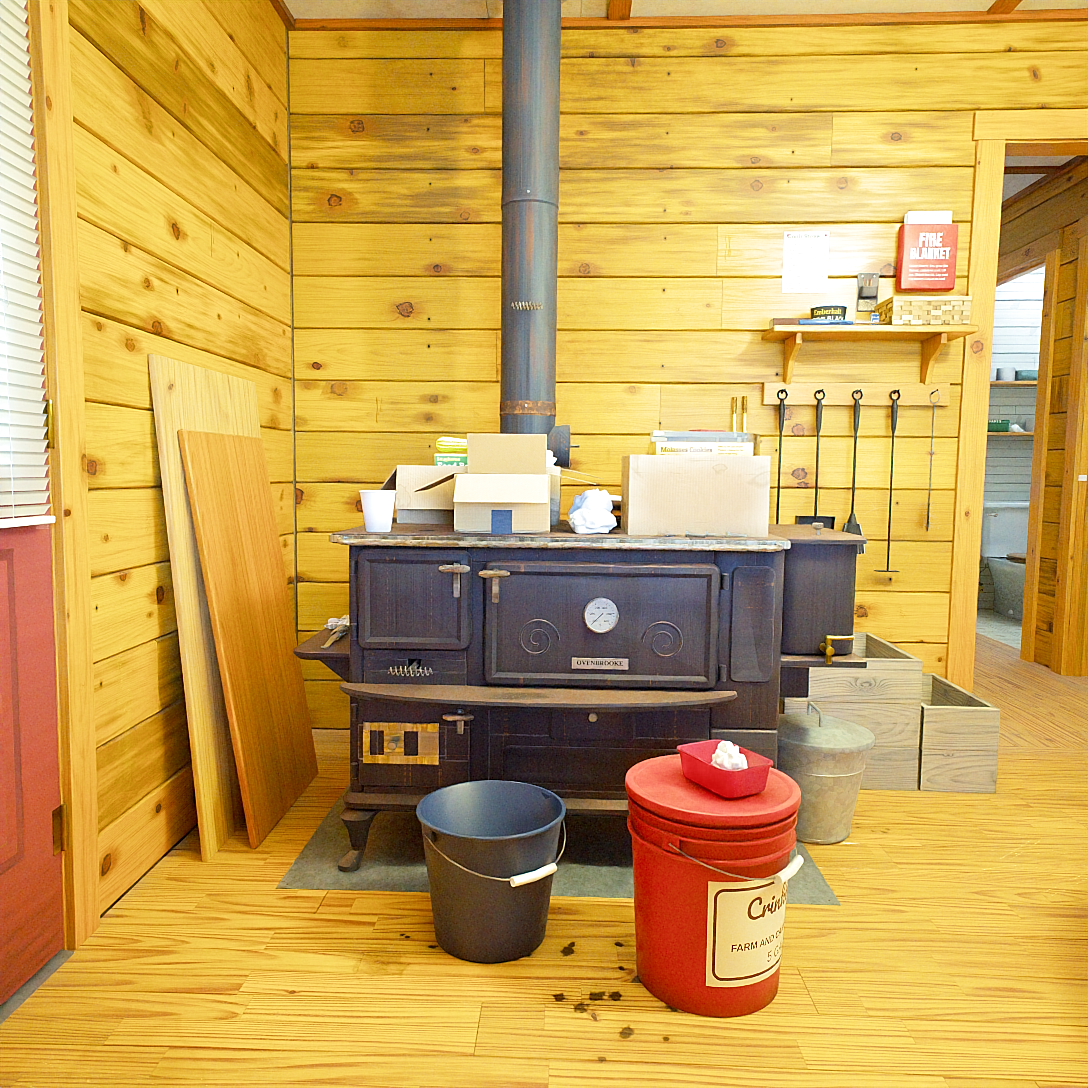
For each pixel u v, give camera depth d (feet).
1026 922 6.056
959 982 5.328
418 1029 4.807
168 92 6.786
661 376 9.767
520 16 8.052
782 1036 4.789
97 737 5.875
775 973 5.082
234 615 7.202
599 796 6.605
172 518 6.585
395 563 6.456
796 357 9.693
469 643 6.494
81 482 5.525
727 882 4.820
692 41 9.447
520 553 6.467
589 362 9.784
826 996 5.158
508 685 6.557
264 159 8.893
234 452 7.705
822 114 9.462
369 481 9.994
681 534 6.506
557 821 5.501
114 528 6.045
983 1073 4.533
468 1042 4.704
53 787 5.383
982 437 9.634
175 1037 4.732
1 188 4.685
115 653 6.086
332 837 7.260
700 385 9.759
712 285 9.660
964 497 9.697
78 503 5.495
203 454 7.043
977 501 9.695
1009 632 17.204
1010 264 15.291
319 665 10.203
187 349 7.157
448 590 6.449
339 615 10.142
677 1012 4.982
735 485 6.468
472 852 5.286
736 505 6.480
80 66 5.589
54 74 5.211
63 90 5.302
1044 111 9.315
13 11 4.817
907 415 9.702
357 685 6.537
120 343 6.098
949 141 9.439
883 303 9.263
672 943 4.972
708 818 4.752
